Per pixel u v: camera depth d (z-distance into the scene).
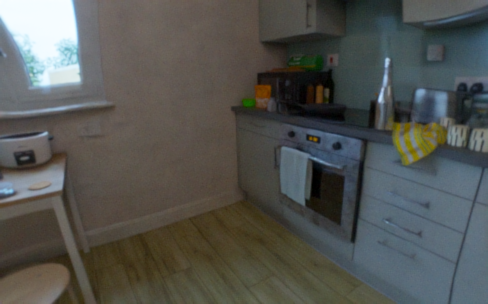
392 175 1.151
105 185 1.784
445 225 0.966
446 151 0.897
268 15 2.044
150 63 1.773
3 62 1.382
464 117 1.293
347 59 1.879
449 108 1.162
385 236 1.226
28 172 1.209
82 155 1.658
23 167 1.247
